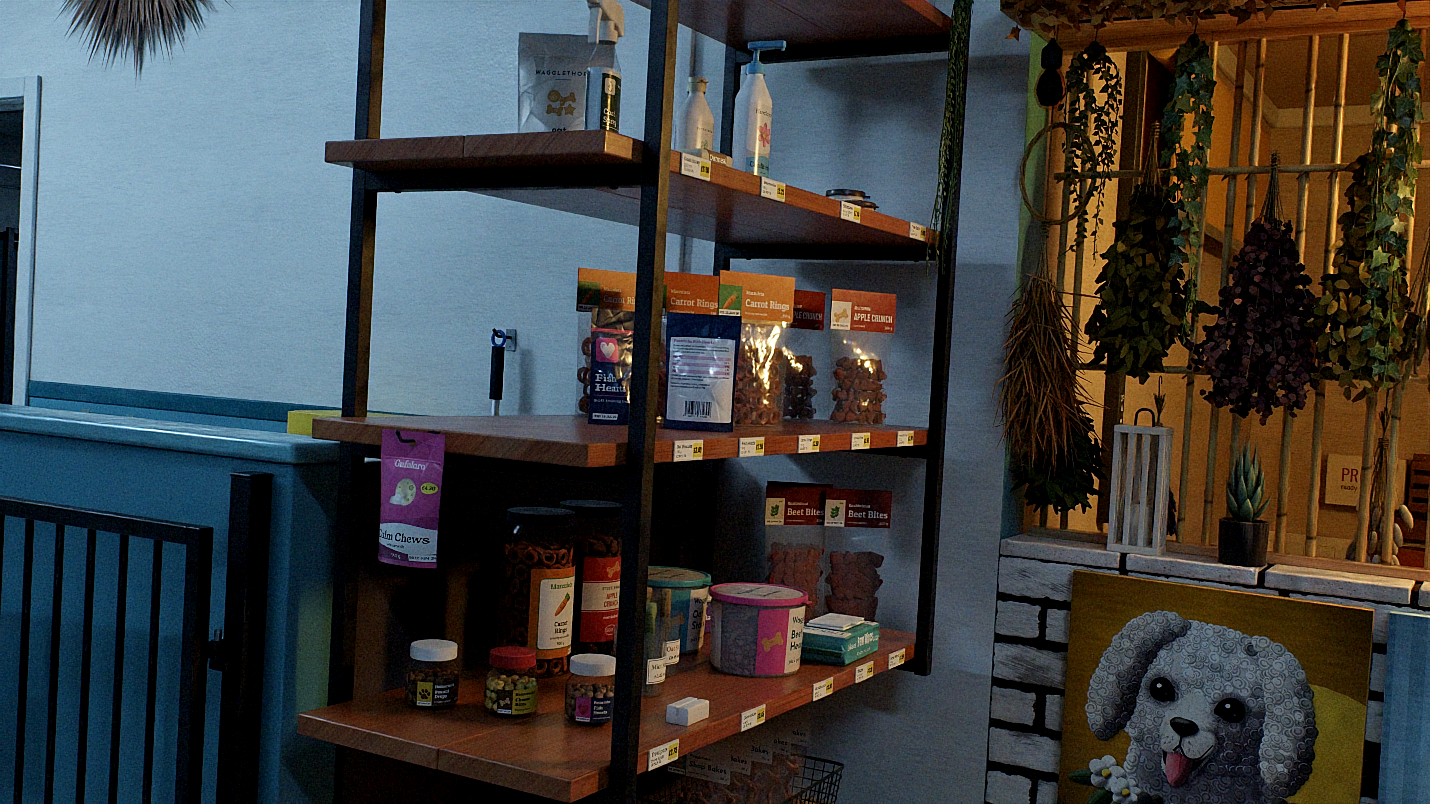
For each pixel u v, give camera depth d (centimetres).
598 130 157.3
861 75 272.0
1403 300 228.7
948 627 262.7
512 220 315.8
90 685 209.6
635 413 163.9
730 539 286.8
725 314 208.2
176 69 373.5
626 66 300.1
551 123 209.1
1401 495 462.5
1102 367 257.5
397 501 165.6
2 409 223.8
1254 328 237.8
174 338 373.8
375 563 203.1
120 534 193.6
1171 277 246.4
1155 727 241.2
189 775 186.1
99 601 208.6
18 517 218.6
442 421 187.2
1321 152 484.8
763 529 282.8
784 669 217.3
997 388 258.0
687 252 292.2
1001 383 257.6
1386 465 241.0
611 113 181.9
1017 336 251.5
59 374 398.6
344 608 187.7
